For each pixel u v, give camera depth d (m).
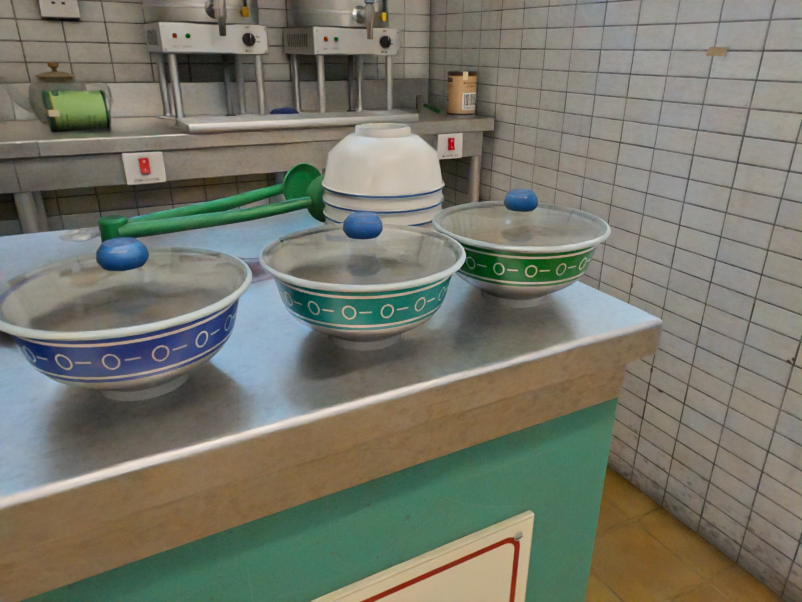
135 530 0.313
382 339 0.373
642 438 1.535
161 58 1.647
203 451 0.290
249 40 1.505
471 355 0.374
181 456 0.285
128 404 0.320
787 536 1.238
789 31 1.067
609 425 0.483
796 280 1.130
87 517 0.273
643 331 0.421
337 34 1.624
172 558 0.331
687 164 1.285
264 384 0.340
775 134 1.117
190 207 0.614
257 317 0.423
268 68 1.856
